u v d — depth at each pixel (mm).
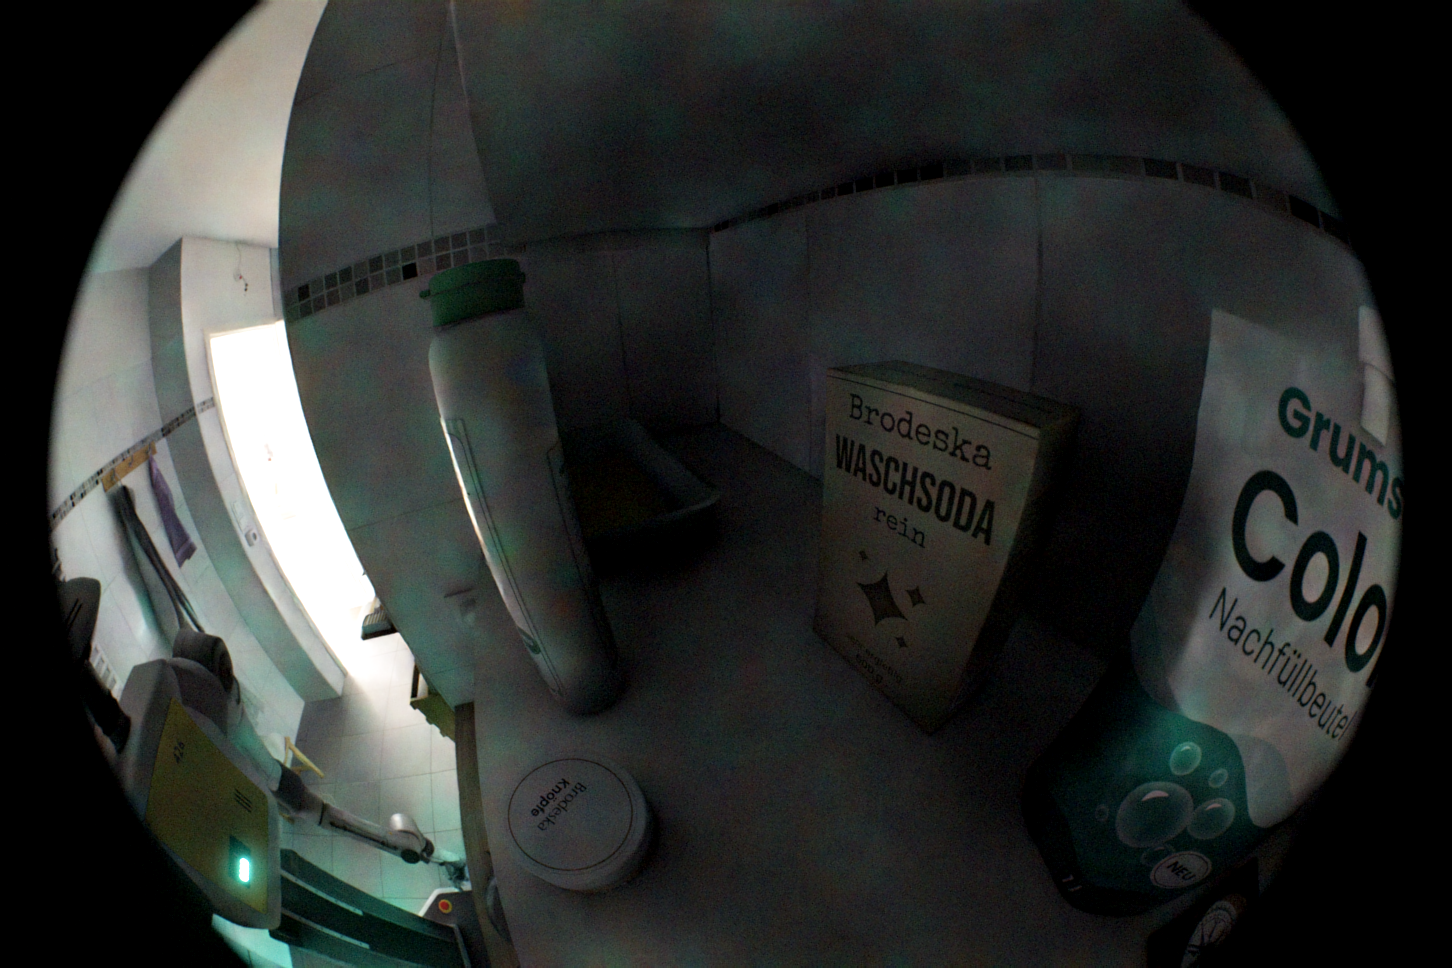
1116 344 161
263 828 152
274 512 2653
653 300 583
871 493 192
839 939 97
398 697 1561
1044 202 166
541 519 164
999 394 148
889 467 177
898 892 112
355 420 442
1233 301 80
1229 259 72
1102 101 66
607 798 145
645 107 146
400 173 337
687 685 239
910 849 131
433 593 589
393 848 463
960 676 163
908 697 198
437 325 136
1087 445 197
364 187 318
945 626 167
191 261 474
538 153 179
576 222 400
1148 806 59
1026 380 227
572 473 532
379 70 223
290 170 229
